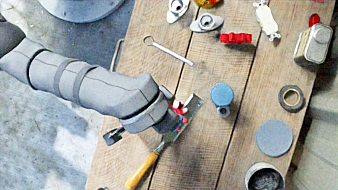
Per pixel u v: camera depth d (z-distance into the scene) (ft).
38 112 6.243
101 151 3.296
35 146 6.266
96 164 3.304
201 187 3.224
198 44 3.191
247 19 3.147
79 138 6.188
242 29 3.153
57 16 6.004
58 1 5.995
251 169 3.068
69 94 2.102
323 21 3.087
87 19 5.959
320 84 3.360
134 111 1.871
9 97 6.286
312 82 3.112
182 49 3.205
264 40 3.139
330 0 3.076
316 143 2.962
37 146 6.263
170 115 2.258
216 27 3.148
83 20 5.965
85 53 6.137
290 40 3.119
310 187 2.792
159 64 3.227
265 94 3.152
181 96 3.217
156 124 2.265
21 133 6.283
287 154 3.148
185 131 3.223
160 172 3.253
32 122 6.258
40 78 2.190
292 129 3.139
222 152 3.199
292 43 3.118
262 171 3.085
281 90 3.079
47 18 6.182
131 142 3.269
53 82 2.134
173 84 3.221
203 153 3.214
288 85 3.073
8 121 6.300
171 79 3.221
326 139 2.799
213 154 3.206
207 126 3.204
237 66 3.167
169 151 3.240
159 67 3.227
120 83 1.949
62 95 2.148
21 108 6.270
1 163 6.337
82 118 6.173
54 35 6.178
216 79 3.186
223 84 2.694
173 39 3.210
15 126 6.290
